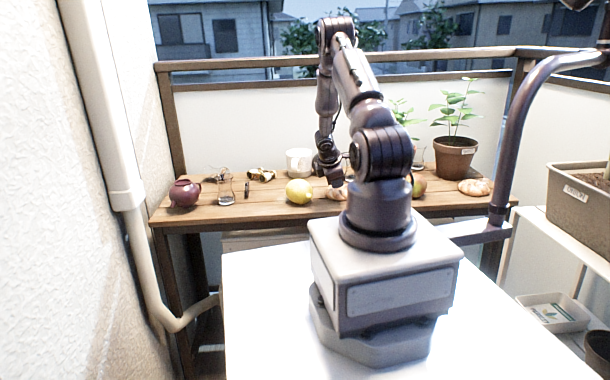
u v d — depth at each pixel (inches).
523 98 20.73
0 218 20.95
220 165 53.81
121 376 34.24
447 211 41.33
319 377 21.25
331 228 23.97
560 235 31.06
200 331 54.49
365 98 22.03
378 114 20.88
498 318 25.01
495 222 23.52
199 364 55.66
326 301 22.78
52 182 25.74
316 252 23.40
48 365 24.33
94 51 28.62
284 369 21.84
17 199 22.34
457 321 24.89
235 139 52.42
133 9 41.68
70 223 27.59
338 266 20.07
